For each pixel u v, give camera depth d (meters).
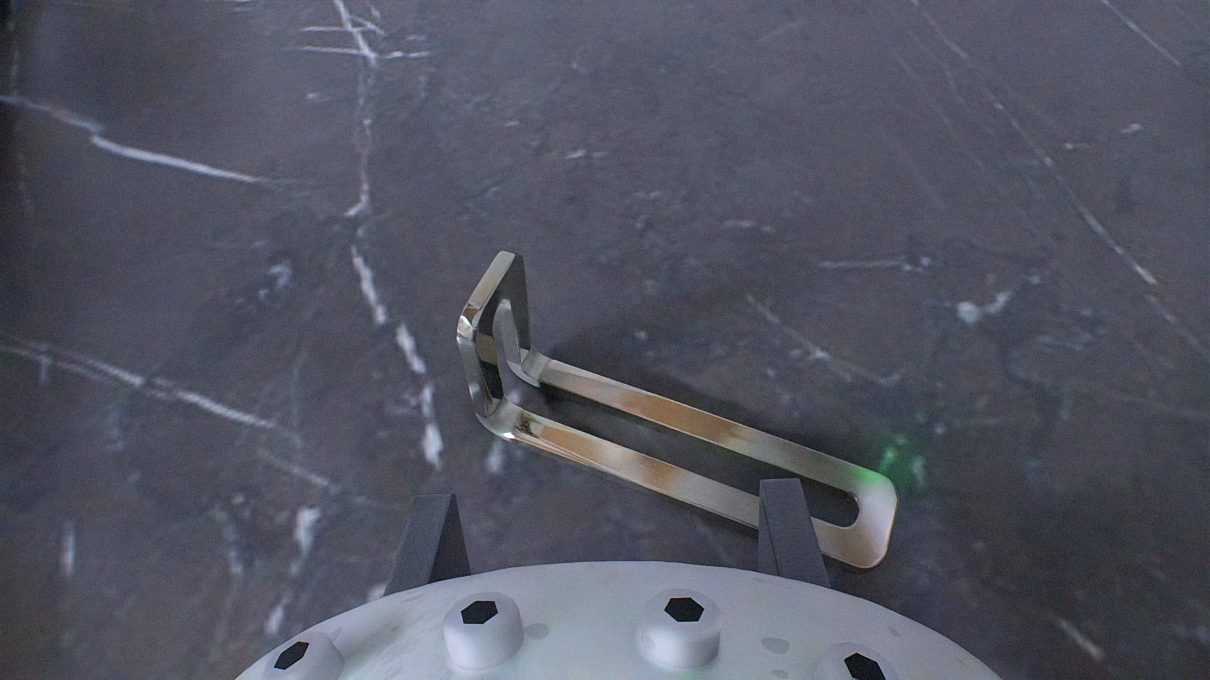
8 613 0.116
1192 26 0.182
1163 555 0.119
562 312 0.143
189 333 0.141
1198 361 0.136
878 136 0.165
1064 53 0.178
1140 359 0.136
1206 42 0.179
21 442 0.130
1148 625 0.113
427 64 0.178
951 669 0.059
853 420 0.131
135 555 0.120
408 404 0.133
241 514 0.123
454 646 0.054
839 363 0.137
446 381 0.135
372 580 0.118
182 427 0.131
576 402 0.133
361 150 0.164
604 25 0.185
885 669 0.052
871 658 0.053
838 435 0.129
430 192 0.158
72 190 0.159
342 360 0.138
